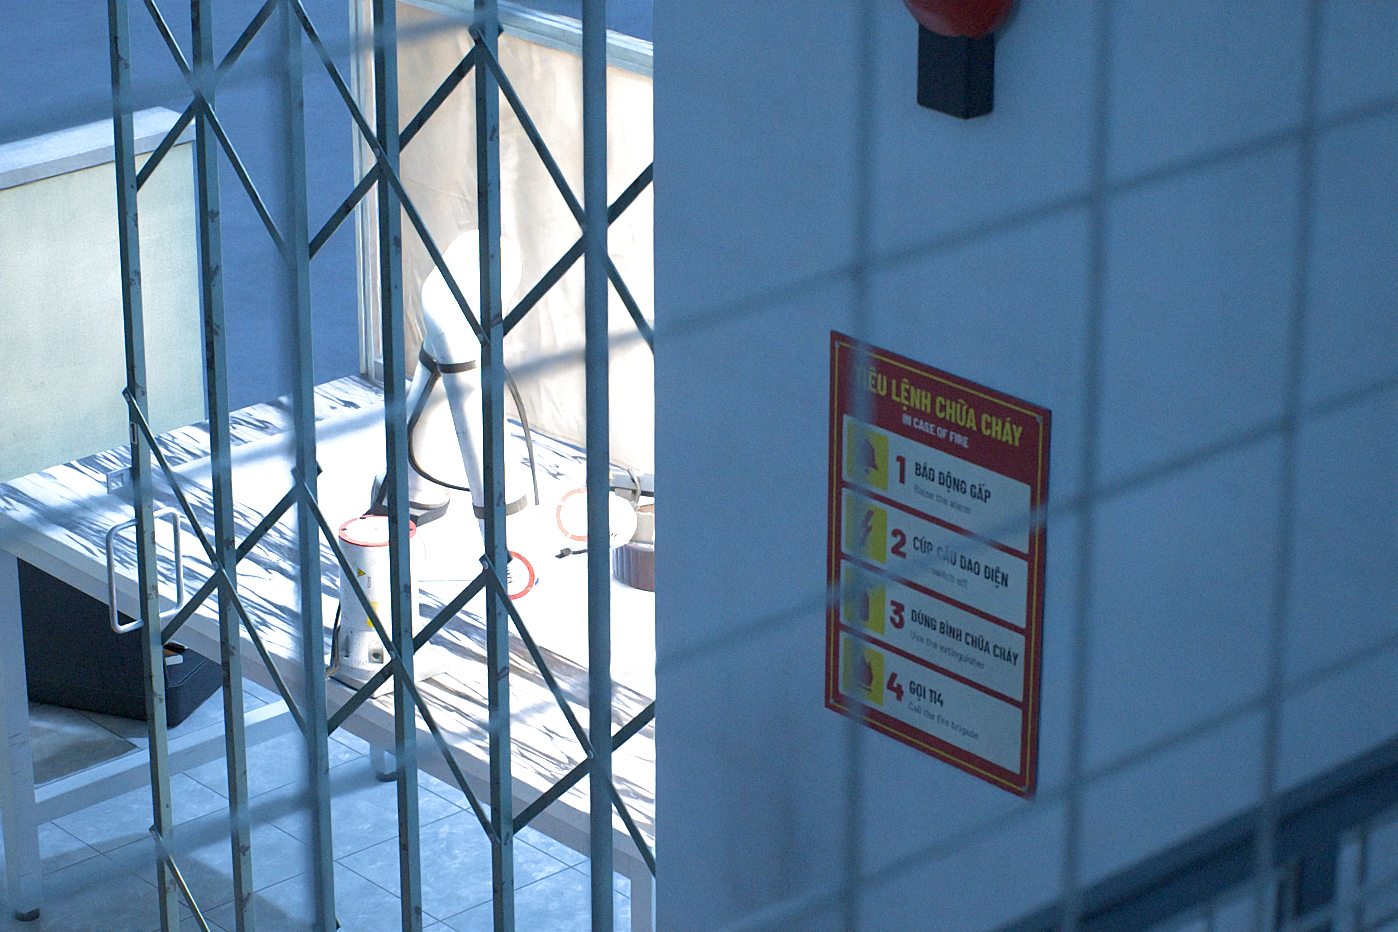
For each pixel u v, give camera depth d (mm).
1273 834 1525
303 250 4738
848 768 1044
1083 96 3553
